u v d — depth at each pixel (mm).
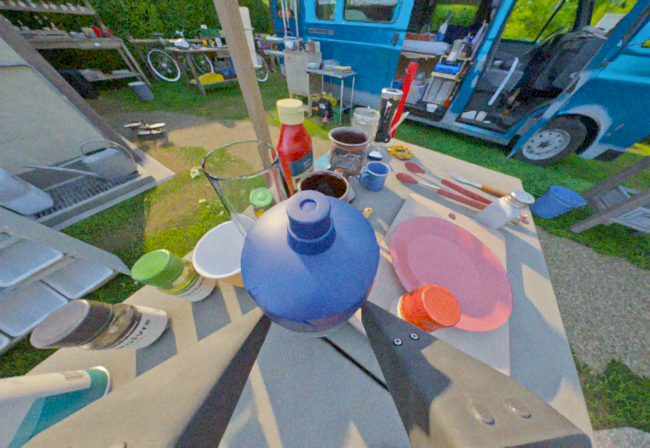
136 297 234
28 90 1163
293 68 2614
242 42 602
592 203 1505
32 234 685
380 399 182
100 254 965
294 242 61
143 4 3725
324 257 64
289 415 171
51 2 2789
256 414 170
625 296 1126
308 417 171
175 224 1318
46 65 1177
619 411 749
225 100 3462
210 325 218
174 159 1921
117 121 2537
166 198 1501
